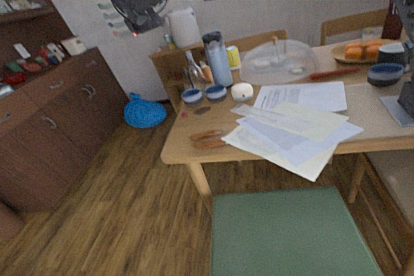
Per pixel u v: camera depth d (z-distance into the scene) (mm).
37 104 1521
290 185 1261
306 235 621
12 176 1316
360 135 548
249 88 812
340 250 573
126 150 1988
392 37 943
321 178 1248
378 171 741
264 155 581
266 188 1284
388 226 966
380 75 660
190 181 1480
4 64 1760
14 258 1321
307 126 623
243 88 810
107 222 1369
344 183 1187
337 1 1708
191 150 673
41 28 2113
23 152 1393
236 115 772
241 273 586
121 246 1209
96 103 2072
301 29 1877
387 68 700
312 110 681
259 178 1357
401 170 715
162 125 2200
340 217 644
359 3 1699
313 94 753
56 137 1626
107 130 2164
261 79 960
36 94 1524
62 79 1742
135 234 1249
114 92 2346
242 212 732
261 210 720
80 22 2086
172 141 738
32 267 1239
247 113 763
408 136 513
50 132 1586
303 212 679
